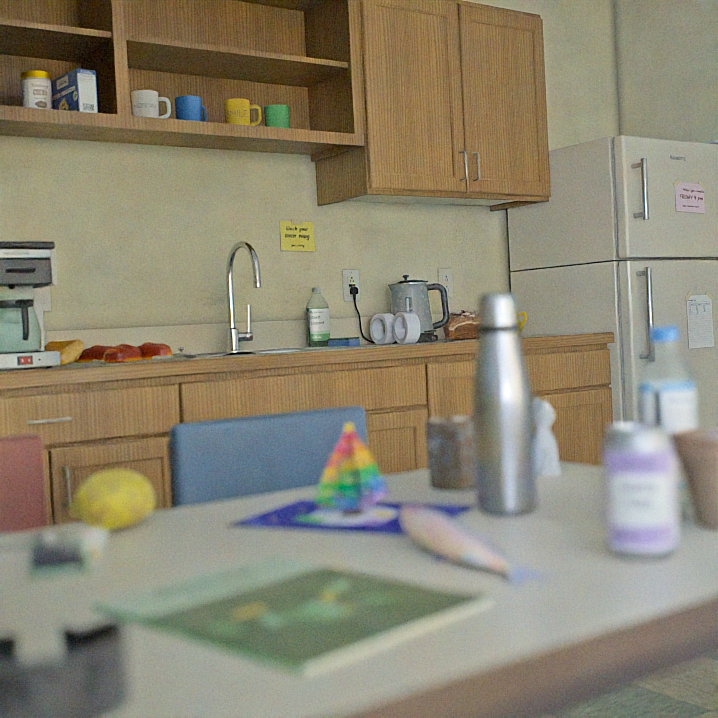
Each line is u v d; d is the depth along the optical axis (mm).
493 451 1162
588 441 3553
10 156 3000
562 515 1157
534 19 3762
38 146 3047
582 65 4396
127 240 3206
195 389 2686
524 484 1163
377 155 3348
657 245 3670
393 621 760
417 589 848
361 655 701
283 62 3228
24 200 3022
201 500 1664
